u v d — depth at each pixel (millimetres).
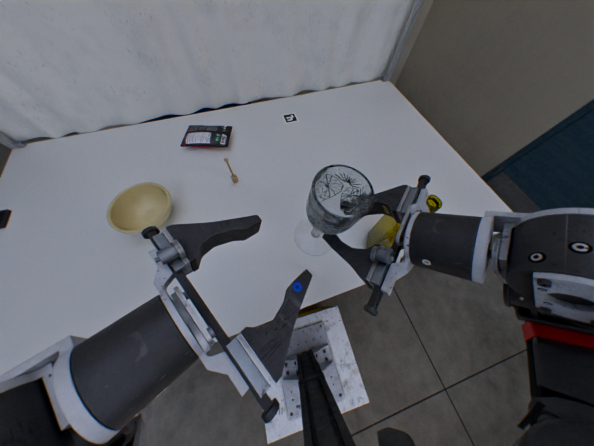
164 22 578
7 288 489
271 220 595
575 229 119
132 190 556
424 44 1725
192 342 125
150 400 115
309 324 767
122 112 723
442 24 1550
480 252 142
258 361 136
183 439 942
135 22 547
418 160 725
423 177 236
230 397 1016
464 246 149
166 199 579
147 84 689
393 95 905
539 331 211
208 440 943
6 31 499
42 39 526
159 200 590
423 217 180
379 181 675
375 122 815
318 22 690
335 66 849
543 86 1136
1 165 1642
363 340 1147
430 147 758
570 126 1082
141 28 561
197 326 130
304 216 604
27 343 439
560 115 1104
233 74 738
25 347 436
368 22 751
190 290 155
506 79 1277
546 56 1098
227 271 522
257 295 497
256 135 760
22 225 564
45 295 484
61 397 93
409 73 1941
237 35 647
